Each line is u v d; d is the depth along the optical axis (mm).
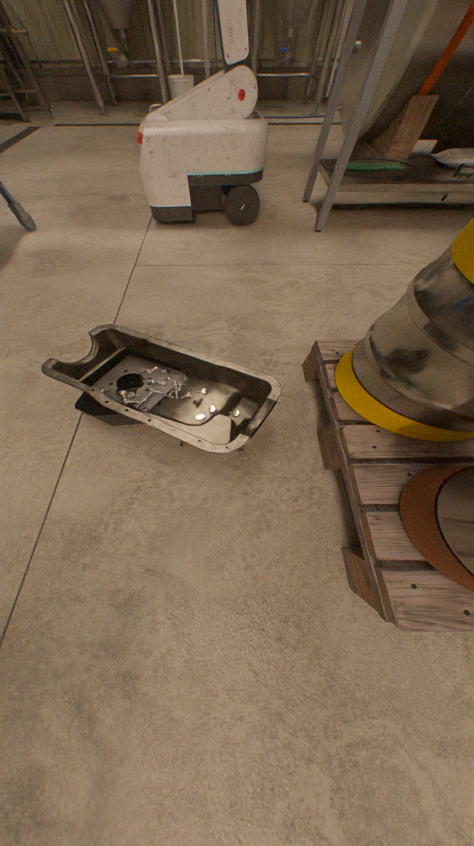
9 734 376
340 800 343
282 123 2380
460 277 262
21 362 773
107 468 593
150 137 907
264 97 2956
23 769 358
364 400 476
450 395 337
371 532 399
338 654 421
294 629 438
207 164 993
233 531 521
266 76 2631
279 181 1573
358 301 927
